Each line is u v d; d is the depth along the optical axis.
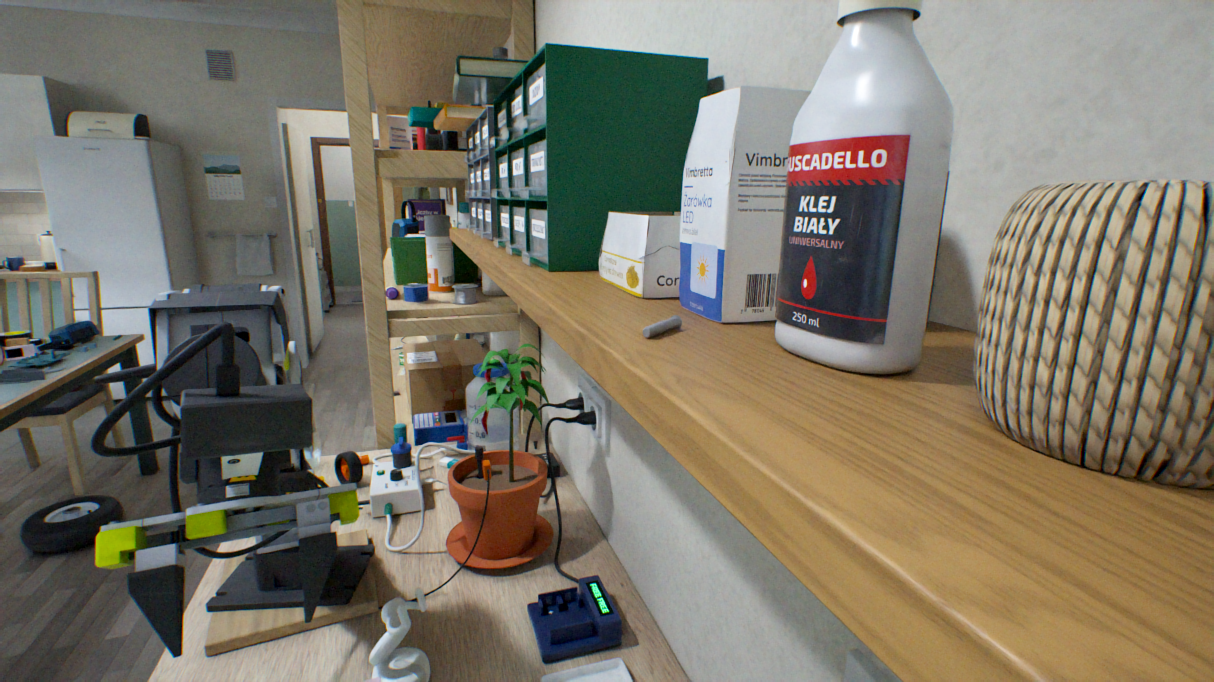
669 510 0.726
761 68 0.483
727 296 0.316
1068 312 0.145
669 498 0.724
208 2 4.189
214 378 0.400
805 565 0.136
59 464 3.227
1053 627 0.095
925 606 0.104
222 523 0.426
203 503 0.427
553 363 1.290
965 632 0.096
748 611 0.560
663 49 0.657
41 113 3.894
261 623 0.752
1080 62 0.257
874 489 0.139
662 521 0.750
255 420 0.349
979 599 0.101
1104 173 0.251
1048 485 0.143
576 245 0.536
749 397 0.203
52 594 2.189
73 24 4.092
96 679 1.810
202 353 0.403
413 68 1.894
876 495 0.137
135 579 0.397
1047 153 0.273
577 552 0.941
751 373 0.231
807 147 0.236
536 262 0.583
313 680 0.687
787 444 0.164
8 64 4.034
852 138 0.216
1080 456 0.151
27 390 2.157
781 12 0.453
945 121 0.208
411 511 1.049
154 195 3.923
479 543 0.901
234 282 4.760
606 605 0.763
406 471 1.104
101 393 3.122
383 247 9.706
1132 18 0.238
